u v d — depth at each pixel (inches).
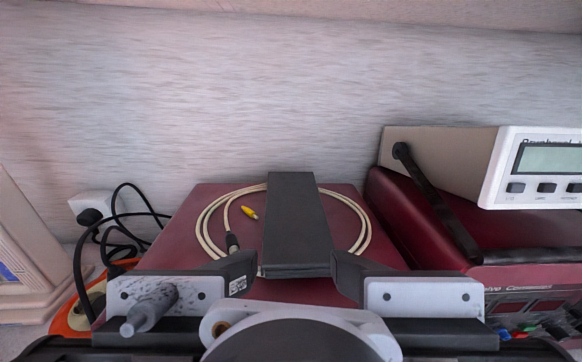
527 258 8.68
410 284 2.88
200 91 15.34
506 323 12.03
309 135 17.56
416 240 12.18
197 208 14.45
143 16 13.02
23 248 13.97
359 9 11.45
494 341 2.56
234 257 5.06
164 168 18.18
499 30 14.66
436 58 15.28
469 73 15.94
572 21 12.04
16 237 13.57
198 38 13.76
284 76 15.21
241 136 17.22
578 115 18.25
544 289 10.45
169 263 10.31
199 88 15.24
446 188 10.82
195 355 2.51
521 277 9.45
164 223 21.16
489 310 11.08
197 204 14.87
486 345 2.56
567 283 9.96
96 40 13.46
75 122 15.84
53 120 15.67
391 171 17.36
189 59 14.31
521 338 13.21
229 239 11.08
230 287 4.59
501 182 8.38
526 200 8.71
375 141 18.22
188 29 13.49
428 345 2.57
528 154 8.06
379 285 2.89
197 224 12.63
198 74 14.79
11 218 13.29
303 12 12.46
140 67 14.35
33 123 15.68
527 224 11.59
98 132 16.31
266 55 14.49
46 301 15.19
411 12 11.60
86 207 17.73
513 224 11.54
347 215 14.37
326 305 8.73
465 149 9.73
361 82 15.76
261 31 13.79
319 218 11.60
